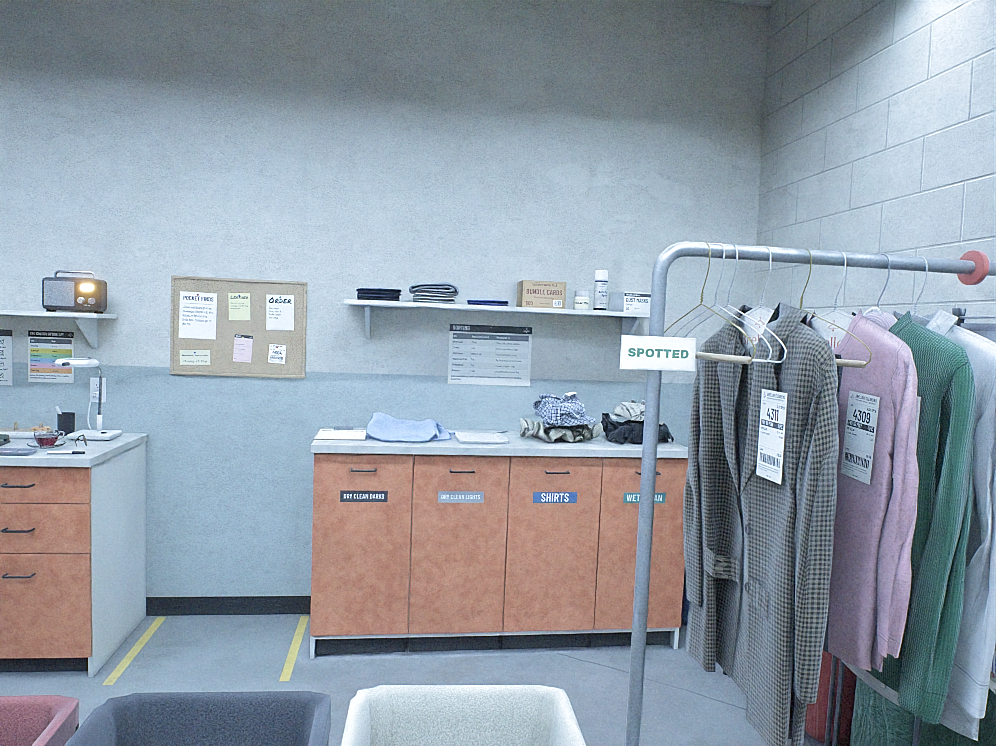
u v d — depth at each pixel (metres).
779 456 1.136
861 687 2.136
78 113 3.145
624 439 3.238
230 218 3.274
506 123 3.429
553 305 3.292
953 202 2.338
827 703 2.332
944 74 2.389
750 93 3.599
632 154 3.531
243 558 3.392
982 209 2.217
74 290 3.056
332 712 2.583
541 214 3.486
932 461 1.132
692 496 1.502
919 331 1.191
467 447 2.983
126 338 3.244
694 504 1.486
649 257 3.582
